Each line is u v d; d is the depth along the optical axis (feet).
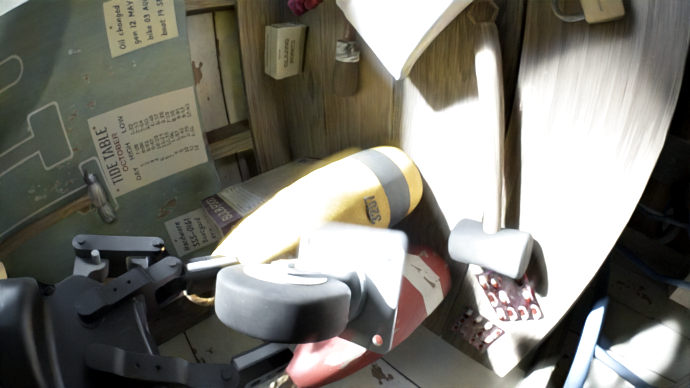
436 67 0.943
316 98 1.533
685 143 1.811
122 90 0.991
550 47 0.638
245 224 0.840
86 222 1.011
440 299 1.237
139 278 0.322
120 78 0.957
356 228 0.957
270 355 0.368
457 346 1.527
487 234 0.930
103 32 0.777
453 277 1.318
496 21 0.717
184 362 0.266
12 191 0.566
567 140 0.715
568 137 0.709
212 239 1.761
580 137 0.680
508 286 1.085
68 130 0.807
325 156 1.704
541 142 0.781
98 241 0.328
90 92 0.848
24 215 0.651
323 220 0.884
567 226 0.807
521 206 0.917
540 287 0.965
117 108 1.002
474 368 1.719
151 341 0.270
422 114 1.077
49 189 0.779
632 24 0.435
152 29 0.978
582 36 0.556
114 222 1.163
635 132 0.546
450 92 0.948
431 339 1.965
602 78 0.566
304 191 0.922
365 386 1.634
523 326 1.095
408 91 1.077
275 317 0.343
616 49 0.501
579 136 0.682
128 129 1.092
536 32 0.647
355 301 0.569
